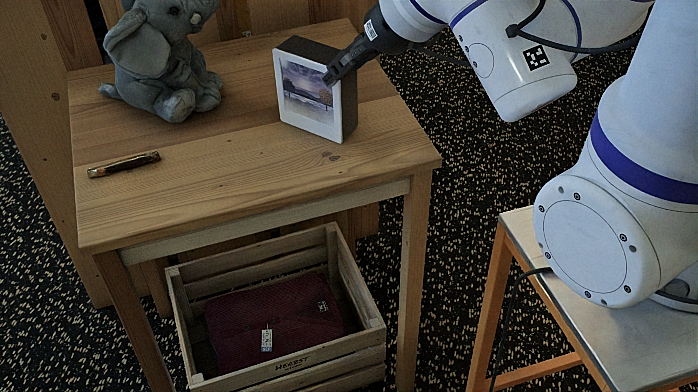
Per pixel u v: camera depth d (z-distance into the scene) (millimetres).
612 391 825
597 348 853
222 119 1150
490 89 798
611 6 790
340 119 1059
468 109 2369
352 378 1557
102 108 1180
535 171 2132
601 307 898
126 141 1113
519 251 988
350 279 1658
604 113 652
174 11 1040
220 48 1312
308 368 1479
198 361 1649
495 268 1090
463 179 2112
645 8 797
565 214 718
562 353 1657
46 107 1351
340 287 1803
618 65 2545
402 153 1077
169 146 1101
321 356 1450
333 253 1724
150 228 970
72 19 1250
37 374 1646
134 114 1165
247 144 1101
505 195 2057
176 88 1125
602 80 2478
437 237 1940
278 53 1043
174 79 1108
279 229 1816
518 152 2199
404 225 1205
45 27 1244
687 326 873
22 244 1954
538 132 2270
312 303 1617
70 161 1453
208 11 1050
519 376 1389
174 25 1048
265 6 1361
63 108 1364
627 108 629
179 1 1037
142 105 1125
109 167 1047
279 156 1078
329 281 1818
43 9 1221
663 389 843
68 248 1612
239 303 1630
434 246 1915
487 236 1938
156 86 1108
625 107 633
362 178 1040
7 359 1678
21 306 1794
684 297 873
